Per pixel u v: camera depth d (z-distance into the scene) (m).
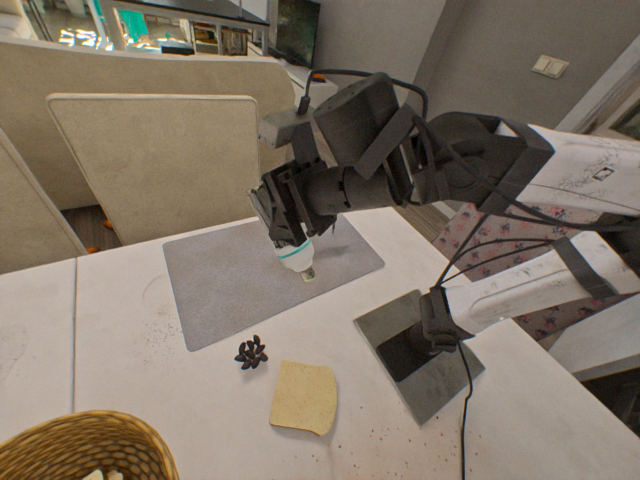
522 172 0.193
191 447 0.340
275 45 3.870
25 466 0.282
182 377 0.393
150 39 4.373
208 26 3.622
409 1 1.844
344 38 2.681
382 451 0.377
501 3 1.565
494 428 0.430
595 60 1.310
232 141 0.765
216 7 2.317
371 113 0.196
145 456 0.320
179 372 0.397
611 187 0.200
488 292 0.346
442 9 1.673
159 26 5.070
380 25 2.100
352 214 0.772
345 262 0.625
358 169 0.222
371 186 0.235
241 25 2.176
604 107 1.357
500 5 1.571
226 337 0.448
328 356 0.459
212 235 0.602
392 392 0.438
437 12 1.704
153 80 1.104
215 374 0.405
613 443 0.450
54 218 0.636
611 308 1.387
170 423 0.353
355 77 2.697
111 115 0.577
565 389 0.505
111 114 0.576
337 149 0.217
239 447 0.349
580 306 0.695
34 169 1.145
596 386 1.355
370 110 0.195
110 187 0.660
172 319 0.451
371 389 0.435
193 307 0.471
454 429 0.417
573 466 0.413
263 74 1.315
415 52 1.908
